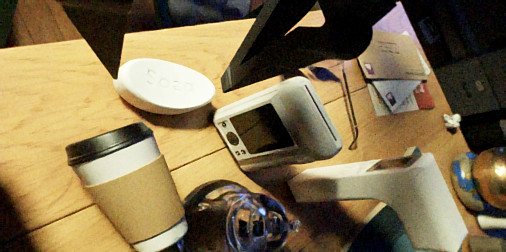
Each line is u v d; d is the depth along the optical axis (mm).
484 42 2699
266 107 303
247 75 167
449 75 2417
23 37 985
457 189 656
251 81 171
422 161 307
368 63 590
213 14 1346
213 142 370
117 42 129
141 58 346
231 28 431
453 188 668
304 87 289
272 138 316
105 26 118
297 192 403
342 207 464
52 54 298
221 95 394
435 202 299
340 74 544
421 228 311
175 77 334
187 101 333
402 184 309
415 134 635
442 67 2459
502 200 608
